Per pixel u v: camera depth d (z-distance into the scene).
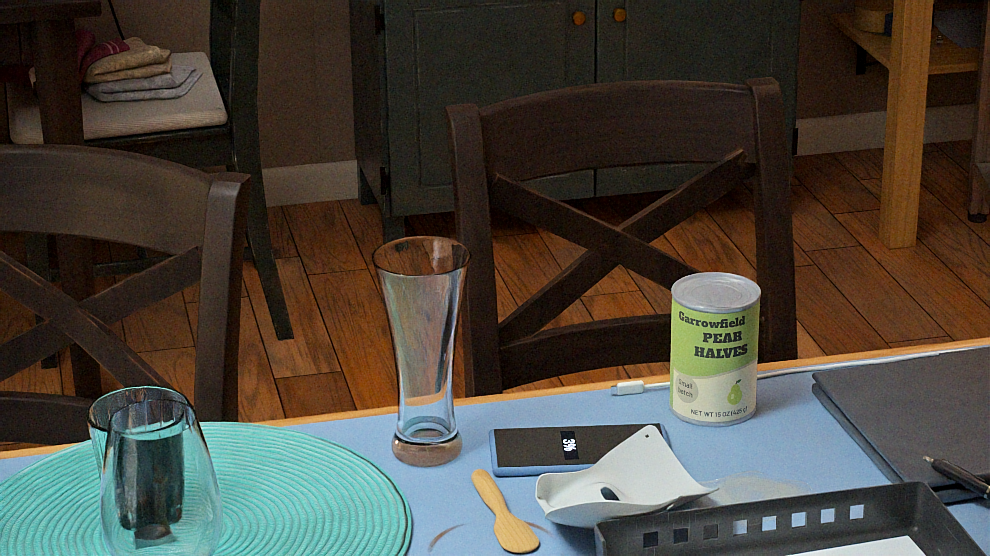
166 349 4.154
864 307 4.286
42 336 2.315
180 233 2.242
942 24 4.803
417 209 4.464
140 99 4.023
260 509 1.774
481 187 2.382
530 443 1.857
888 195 4.512
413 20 4.304
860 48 4.971
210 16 4.269
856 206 4.756
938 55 4.649
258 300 4.349
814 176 4.919
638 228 2.468
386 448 1.871
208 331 2.213
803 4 4.902
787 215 2.459
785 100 4.552
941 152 5.045
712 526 1.747
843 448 1.861
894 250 4.537
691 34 4.445
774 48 4.499
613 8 4.384
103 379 4.041
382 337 4.189
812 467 1.832
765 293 2.474
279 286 4.136
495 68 4.379
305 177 4.787
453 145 2.376
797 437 1.880
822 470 1.827
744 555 1.699
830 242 4.579
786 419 1.910
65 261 3.817
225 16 4.259
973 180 4.622
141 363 2.277
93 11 3.598
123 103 4.018
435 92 4.371
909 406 1.881
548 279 4.425
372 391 3.984
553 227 2.436
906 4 4.324
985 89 4.539
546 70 4.405
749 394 1.902
